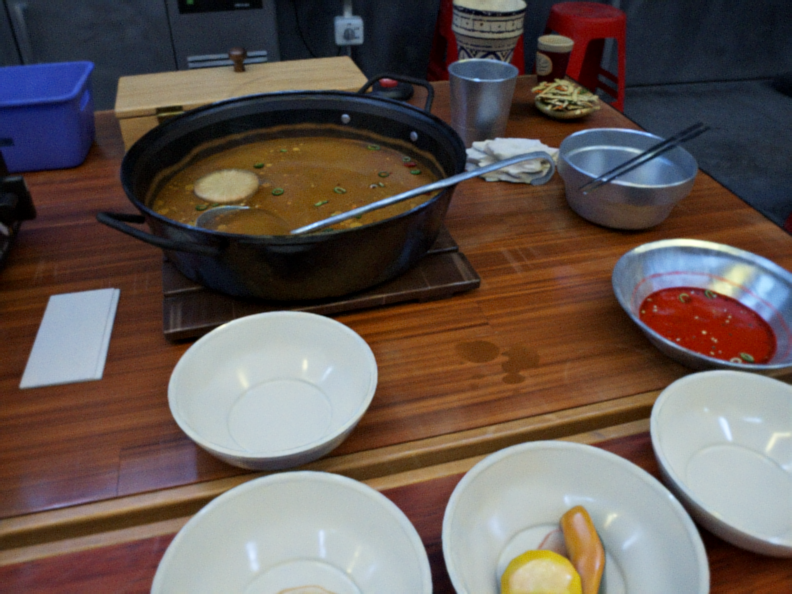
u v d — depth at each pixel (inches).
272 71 30.37
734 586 12.80
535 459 13.74
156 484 14.68
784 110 116.28
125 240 22.99
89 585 12.67
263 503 12.94
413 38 106.80
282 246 16.90
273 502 13.01
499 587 12.58
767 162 97.75
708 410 15.64
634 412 16.98
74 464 15.07
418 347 18.60
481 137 28.94
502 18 29.18
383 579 12.30
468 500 12.97
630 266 19.90
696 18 118.23
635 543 12.96
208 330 18.39
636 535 13.02
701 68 124.90
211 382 16.30
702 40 121.22
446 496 14.56
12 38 67.98
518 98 34.92
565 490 13.85
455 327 19.34
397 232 18.03
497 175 26.83
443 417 16.47
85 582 12.71
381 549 12.59
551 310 20.05
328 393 16.61
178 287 19.70
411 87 34.43
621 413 16.85
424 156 23.82
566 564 12.27
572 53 96.91
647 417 17.29
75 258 22.04
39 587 12.59
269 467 13.83
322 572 12.81
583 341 18.89
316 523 13.15
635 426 16.29
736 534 12.15
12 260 21.90
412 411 16.62
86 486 14.58
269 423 15.94
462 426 16.23
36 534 13.83
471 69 29.67
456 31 30.41
